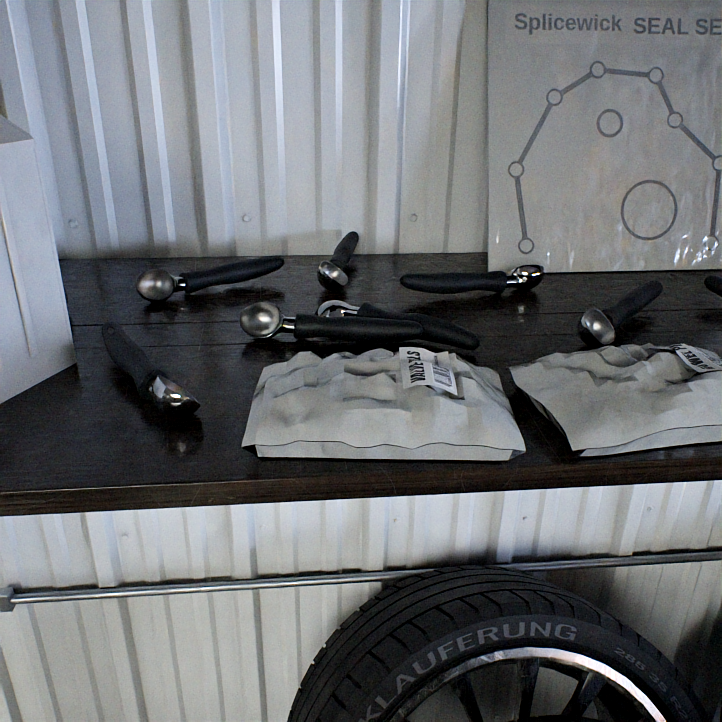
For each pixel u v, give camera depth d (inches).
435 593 47.34
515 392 26.36
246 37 38.31
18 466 21.45
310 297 35.73
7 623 54.35
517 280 36.36
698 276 39.72
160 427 23.69
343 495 21.54
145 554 52.48
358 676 42.46
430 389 22.05
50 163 40.07
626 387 23.00
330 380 23.02
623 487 54.50
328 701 43.59
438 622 42.93
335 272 37.27
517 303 35.28
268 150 40.75
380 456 21.83
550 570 55.47
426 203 43.28
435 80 40.14
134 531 51.79
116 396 25.69
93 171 40.28
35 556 51.86
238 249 43.37
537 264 39.73
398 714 41.77
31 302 25.61
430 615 44.14
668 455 22.47
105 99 38.94
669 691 44.77
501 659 43.17
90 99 38.64
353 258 42.14
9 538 50.64
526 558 56.84
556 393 23.58
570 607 44.64
